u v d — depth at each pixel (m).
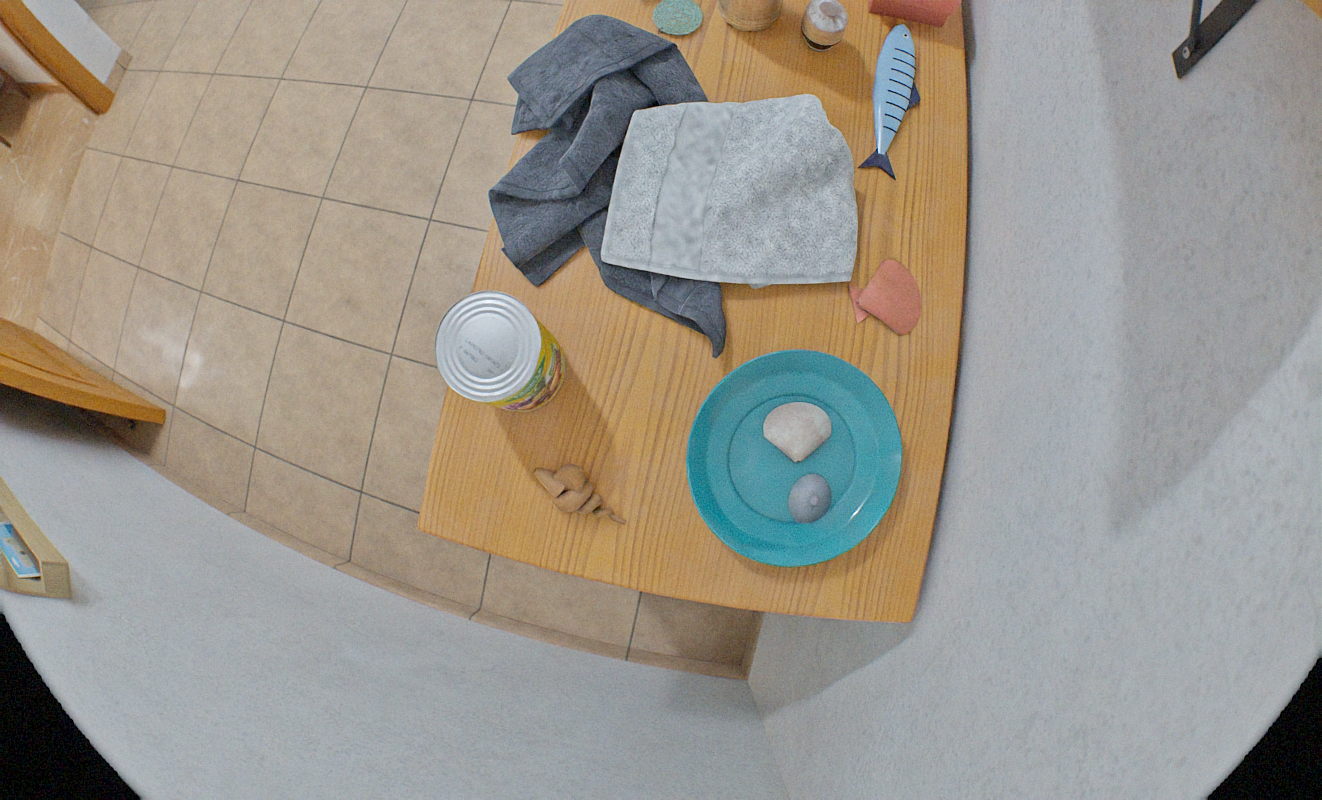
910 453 0.492
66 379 0.959
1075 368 0.349
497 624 1.122
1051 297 0.400
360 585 1.099
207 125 1.558
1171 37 0.272
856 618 0.451
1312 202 0.154
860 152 0.575
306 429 1.301
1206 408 0.212
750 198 0.521
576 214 0.527
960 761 0.300
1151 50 0.295
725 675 1.088
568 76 0.556
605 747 0.689
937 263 0.543
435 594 1.196
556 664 0.996
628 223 0.528
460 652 0.924
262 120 1.556
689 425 0.502
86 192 1.500
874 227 0.553
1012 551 0.361
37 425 0.867
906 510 0.478
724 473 0.481
